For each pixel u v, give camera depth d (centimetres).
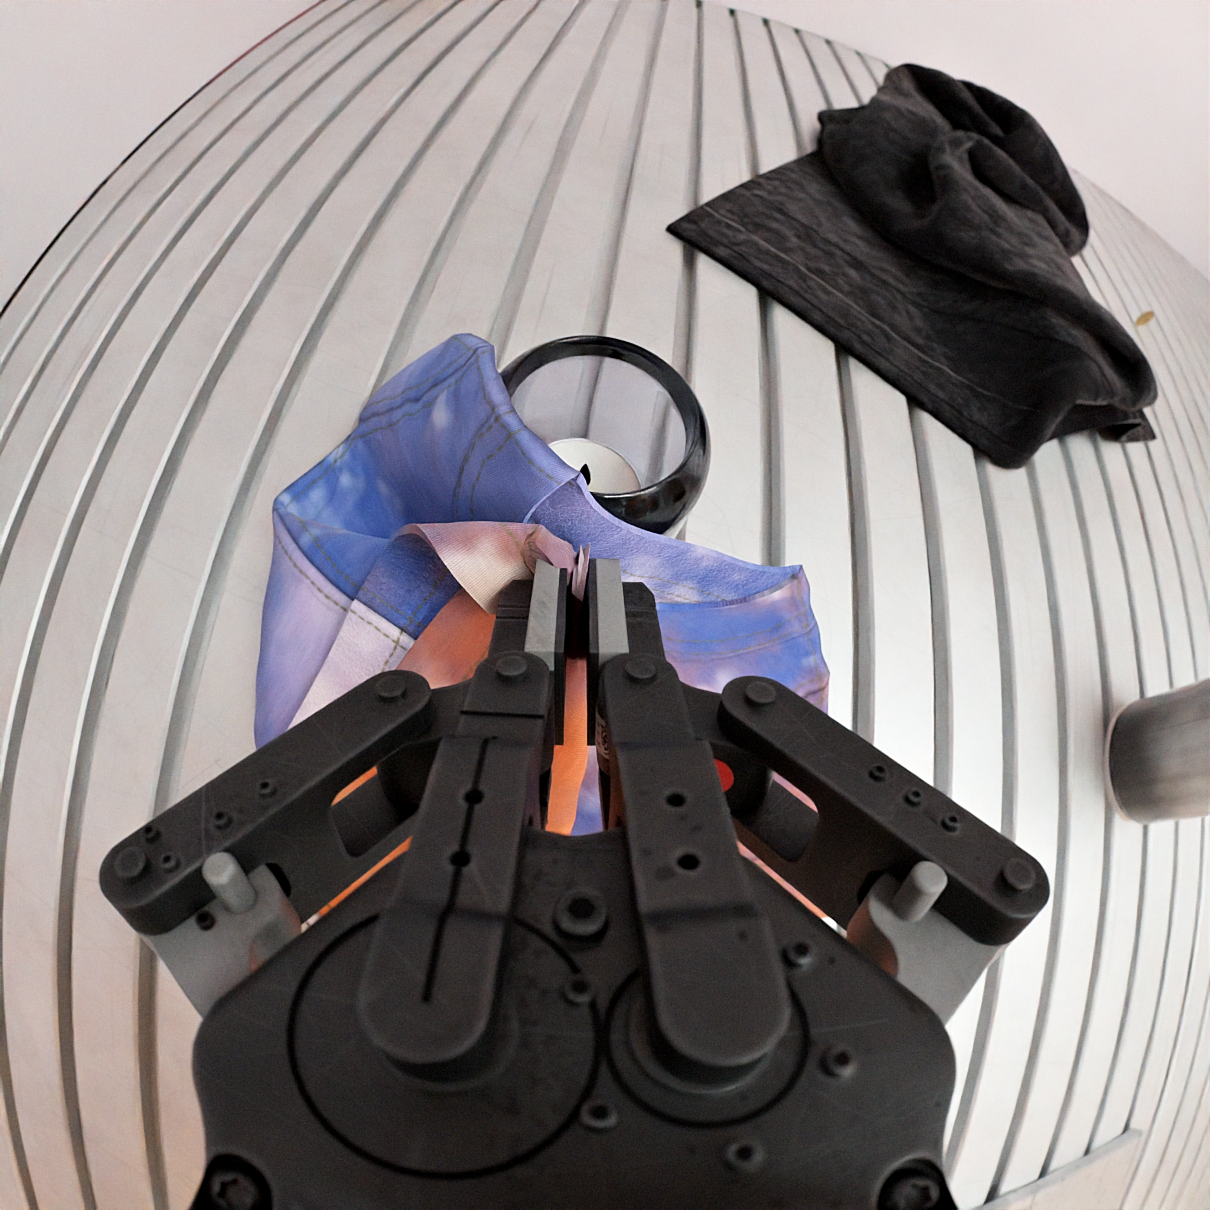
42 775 15.8
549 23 37.6
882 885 7.3
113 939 14.7
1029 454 25.8
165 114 27.7
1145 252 48.2
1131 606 26.7
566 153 31.4
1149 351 37.2
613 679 9.8
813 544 23.4
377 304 24.0
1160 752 19.2
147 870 5.9
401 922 5.3
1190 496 31.4
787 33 46.0
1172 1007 19.1
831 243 29.8
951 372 27.5
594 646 10.7
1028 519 26.3
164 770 17.4
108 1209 9.9
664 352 25.3
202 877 6.3
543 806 10.0
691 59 37.9
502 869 6.2
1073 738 22.8
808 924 6.2
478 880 6.0
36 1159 9.7
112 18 16.6
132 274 23.0
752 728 8.9
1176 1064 17.8
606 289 27.6
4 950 13.1
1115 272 41.5
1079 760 22.6
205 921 6.1
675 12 43.0
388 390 18.1
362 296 24.0
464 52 33.7
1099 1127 16.5
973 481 26.2
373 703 9.0
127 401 21.1
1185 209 47.6
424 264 25.2
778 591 18.0
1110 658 24.7
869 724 21.6
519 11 38.3
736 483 23.7
